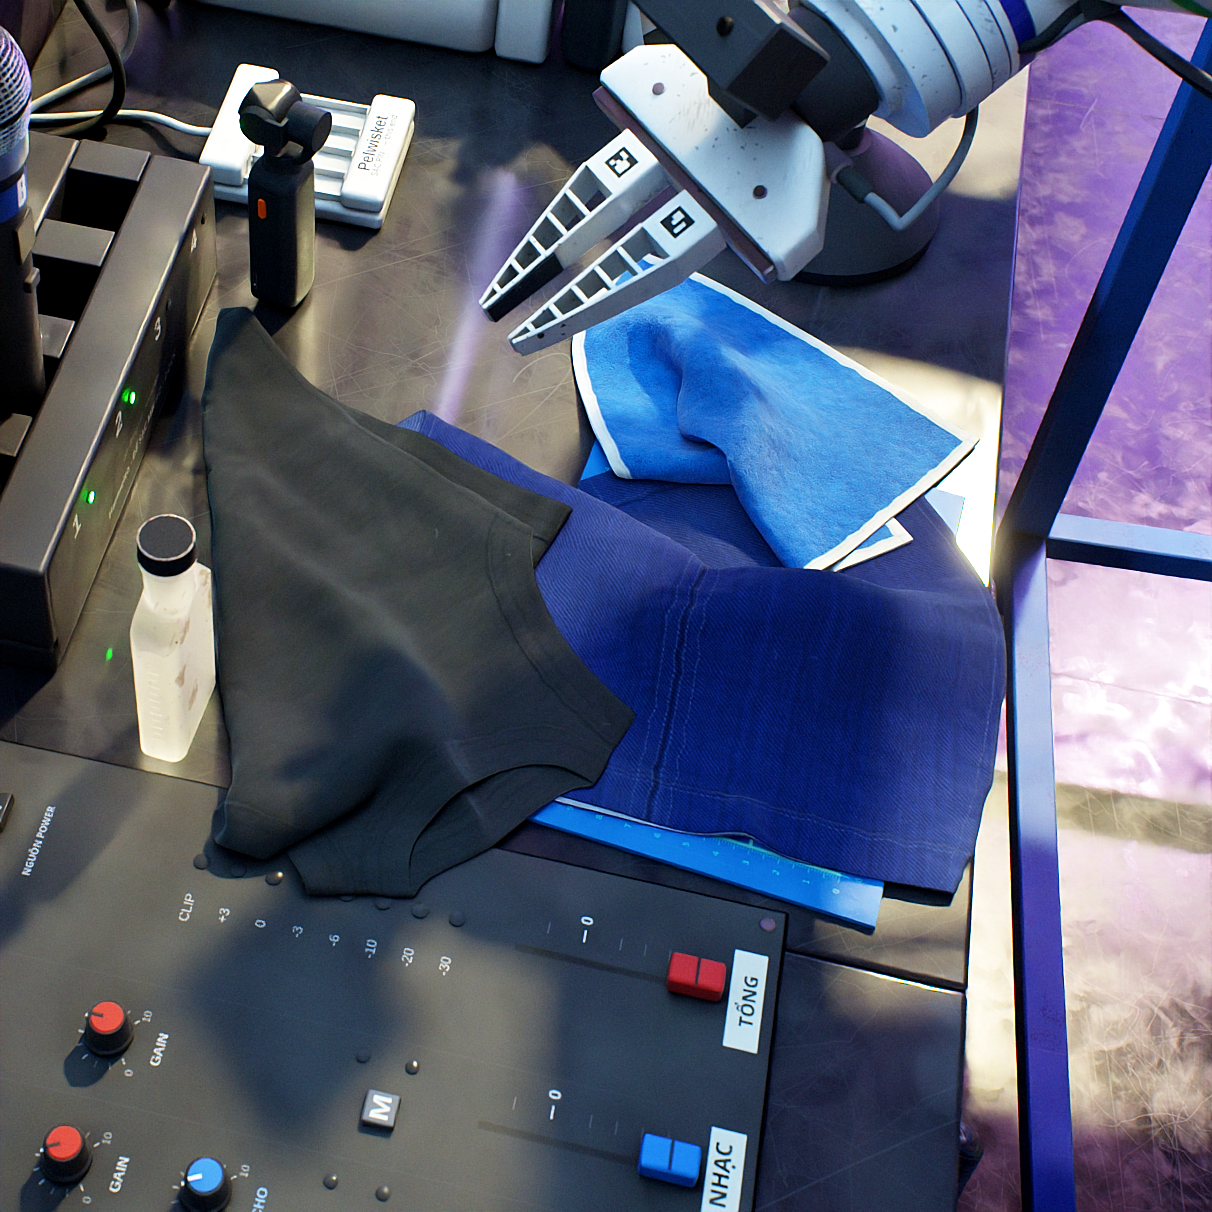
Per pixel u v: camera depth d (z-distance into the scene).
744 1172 0.842
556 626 0.991
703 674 0.966
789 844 0.928
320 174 1.173
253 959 0.889
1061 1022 1.594
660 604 0.980
